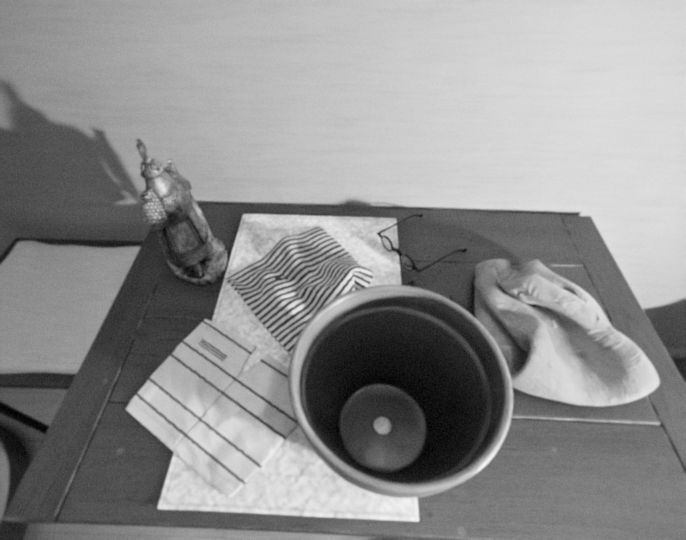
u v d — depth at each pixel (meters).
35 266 0.983
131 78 0.722
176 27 0.651
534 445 0.586
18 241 1.046
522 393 0.638
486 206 0.934
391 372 0.614
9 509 0.532
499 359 0.441
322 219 0.896
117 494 0.543
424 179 0.879
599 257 0.830
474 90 0.715
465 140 0.797
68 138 0.829
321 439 0.427
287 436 0.587
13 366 0.811
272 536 1.136
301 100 0.743
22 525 1.111
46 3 0.633
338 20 0.633
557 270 0.806
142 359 0.674
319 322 0.483
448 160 0.836
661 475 0.562
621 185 0.870
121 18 0.644
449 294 0.766
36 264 0.987
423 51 0.665
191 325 0.718
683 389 0.644
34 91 0.750
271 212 0.917
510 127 0.770
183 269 0.785
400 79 0.704
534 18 0.621
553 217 0.910
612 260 0.825
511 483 0.553
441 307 0.500
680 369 1.479
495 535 0.514
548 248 0.846
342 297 0.495
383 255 0.826
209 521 0.522
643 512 0.532
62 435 0.593
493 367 0.450
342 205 0.950
